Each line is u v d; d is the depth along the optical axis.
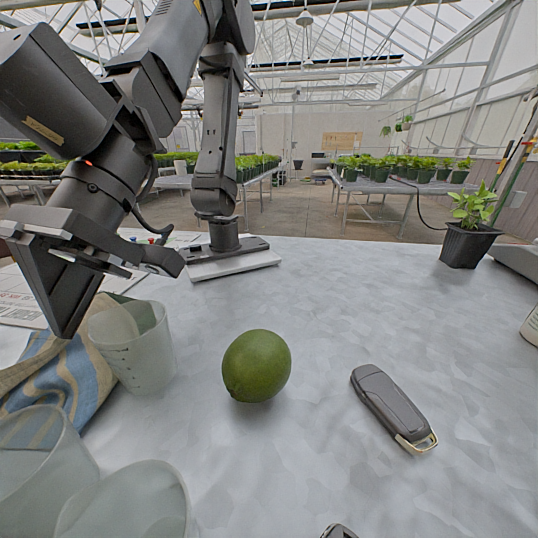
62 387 0.198
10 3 2.237
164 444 0.180
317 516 0.144
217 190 0.384
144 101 0.236
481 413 0.200
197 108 1.938
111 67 0.237
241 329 0.296
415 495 0.153
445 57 5.699
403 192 2.402
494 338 0.280
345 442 0.181
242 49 0.361
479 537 0.136
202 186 0.387
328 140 9.441
